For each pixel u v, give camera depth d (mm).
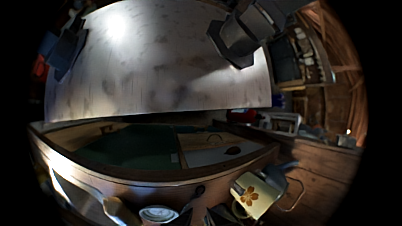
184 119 1039
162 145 370
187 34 165
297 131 725
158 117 936
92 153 145
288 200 143
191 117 1066
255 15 89
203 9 172
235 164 192
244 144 429
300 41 750
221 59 200
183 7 150
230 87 212
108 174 88
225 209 151
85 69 81
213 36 179
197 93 183
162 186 122
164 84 159
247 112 607
